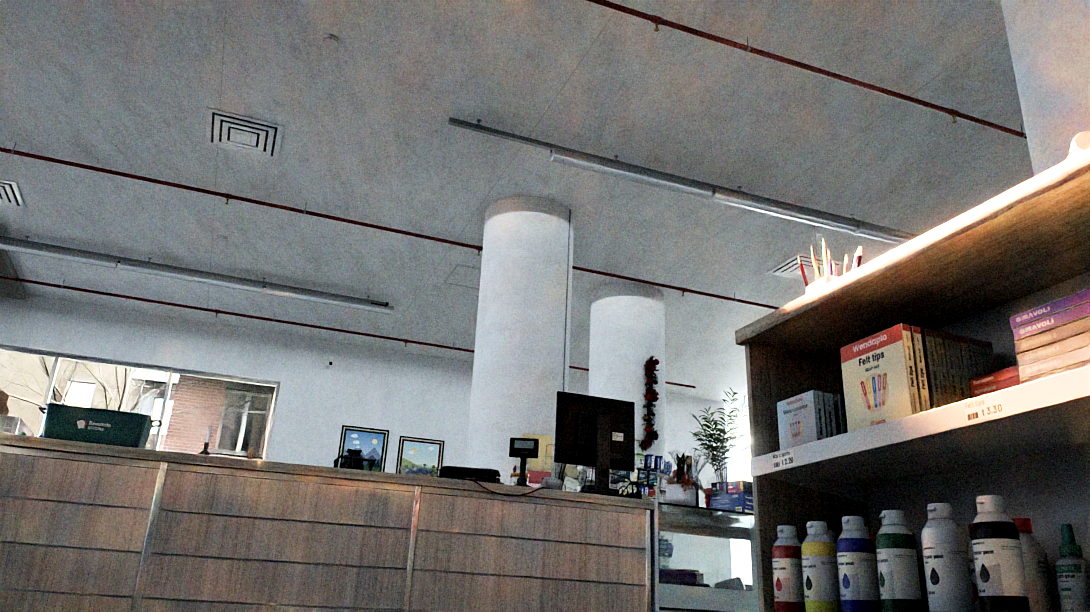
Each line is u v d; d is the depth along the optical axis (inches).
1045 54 161.84
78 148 298.09
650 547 154.68
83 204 338.71
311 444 466.04
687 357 489.36
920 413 49.31
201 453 141.07
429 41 234.89
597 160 279.97
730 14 220.02
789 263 361.21
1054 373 43.28
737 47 224.81
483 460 281.43
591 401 165.64
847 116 260.10
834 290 58.23
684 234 339.44
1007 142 269.93
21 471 121.94
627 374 372.04
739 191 300.21
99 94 266.59
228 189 321.33
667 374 523.16
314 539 133.68
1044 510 52.72
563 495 151.03
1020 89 171.18
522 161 291.69
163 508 127.26
